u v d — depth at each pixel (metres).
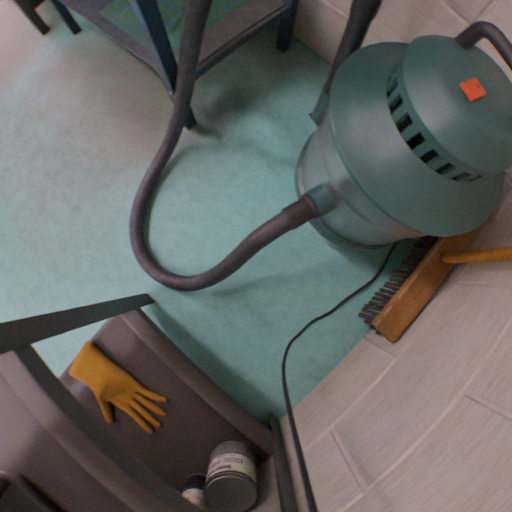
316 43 0.717
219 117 0.747
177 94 0.541
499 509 0.152
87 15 0.566
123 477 0.225
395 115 0.306
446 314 0.489
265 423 0.719
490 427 0.241
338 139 0.358
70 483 0.224
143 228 0.736
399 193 0.347
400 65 0.271
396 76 0.285
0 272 0.729
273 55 0.756
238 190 0.740
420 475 0.273
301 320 0.729
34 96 0.751
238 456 0.520
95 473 0.225
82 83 0.752
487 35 0.194
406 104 0.275
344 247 0.665
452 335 0.431
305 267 0.734
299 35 0.735
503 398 0.254
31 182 0.740
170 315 0.728
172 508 0.227
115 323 0.587
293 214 0.500
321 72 0.754
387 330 0.558
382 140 0.331
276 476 0.498
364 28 0.340
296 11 0.599
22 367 0.229
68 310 0.370
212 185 0.740
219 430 0.580
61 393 0.246
